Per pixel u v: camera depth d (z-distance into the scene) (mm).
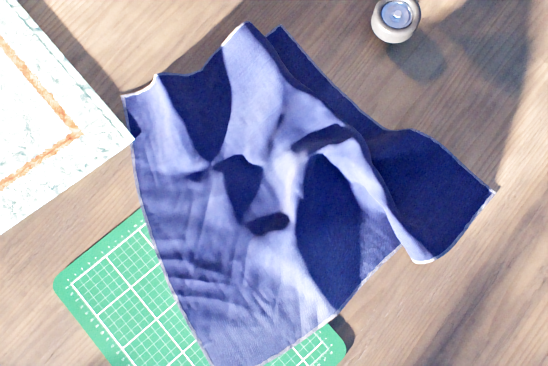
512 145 666
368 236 636
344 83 686
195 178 650
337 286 619
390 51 697
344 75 689
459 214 643
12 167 654
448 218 640
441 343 609
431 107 678
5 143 661
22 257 632
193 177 650
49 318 615
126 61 693
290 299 615
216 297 616
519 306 619
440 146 647
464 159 662
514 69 690
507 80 687
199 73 687
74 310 615
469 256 633
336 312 608
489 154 663
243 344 604
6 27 699
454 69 691
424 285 624
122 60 693
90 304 616
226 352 602
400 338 610
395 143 640
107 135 664
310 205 626
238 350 602
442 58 694
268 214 642
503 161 661
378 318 615
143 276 624
